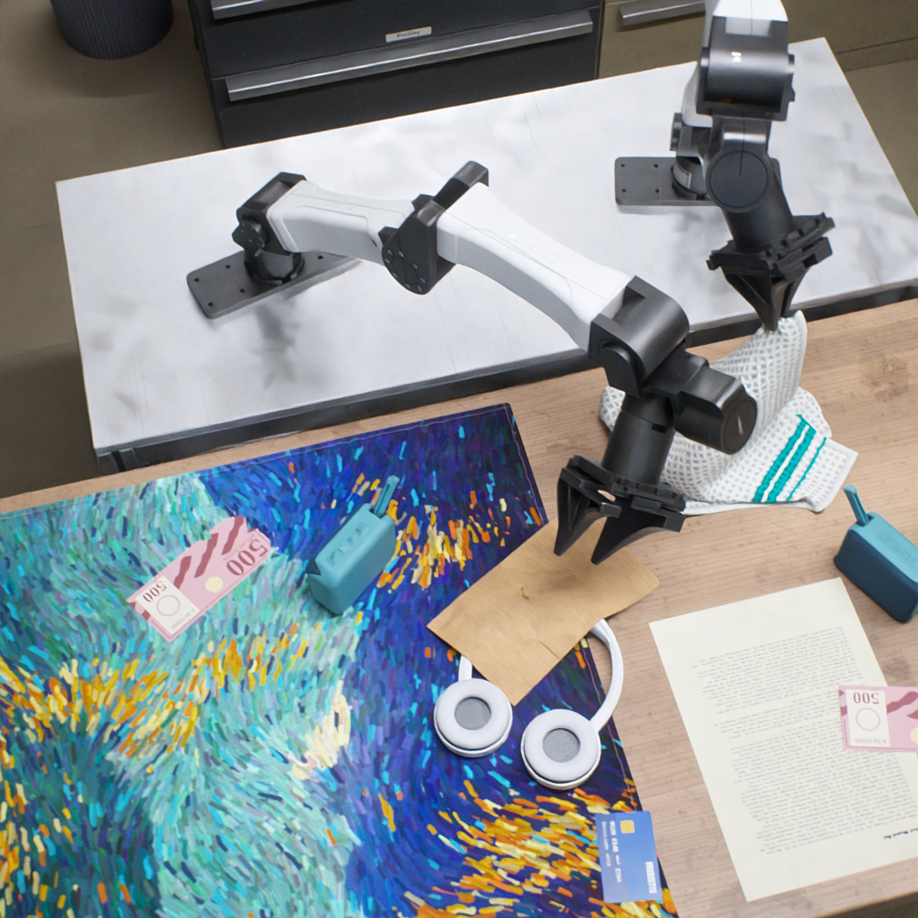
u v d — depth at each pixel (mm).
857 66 3251
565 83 3068
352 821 1491
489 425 1722
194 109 3222
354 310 1781
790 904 1447
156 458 1739
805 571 1626
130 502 1676
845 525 1653
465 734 1502
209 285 1789
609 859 1468
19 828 1491
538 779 1495
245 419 1712
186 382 1732
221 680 1568
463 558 1636
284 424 1743
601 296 1380
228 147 2984
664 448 1432
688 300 1783
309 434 1720
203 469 1698
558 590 1586
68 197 1873
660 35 3022
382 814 1494
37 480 2764
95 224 1851
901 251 1817
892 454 1698
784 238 1377
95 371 1741
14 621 1604
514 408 1735
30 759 1527
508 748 1527
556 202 1861
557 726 1507
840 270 1803
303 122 2978
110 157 3156
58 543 1651
